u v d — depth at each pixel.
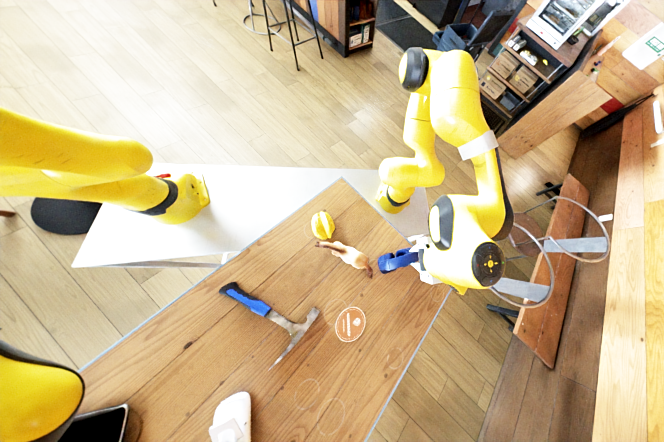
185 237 0.689
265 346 0.564
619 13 2.777
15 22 1.622
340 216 0.780
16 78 1.470
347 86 2.477
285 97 2.128
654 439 0.893
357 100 2.432
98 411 0.420
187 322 0.536
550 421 1.202
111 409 0.425
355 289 0.692
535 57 2.589
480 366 1.634
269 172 0.868
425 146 0.620
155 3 2.111
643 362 1.086
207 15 2.259
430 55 0.450
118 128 1.538
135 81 1.721
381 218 0.829
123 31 1.873
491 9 4.798
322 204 0.777
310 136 2.027
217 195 0.771
